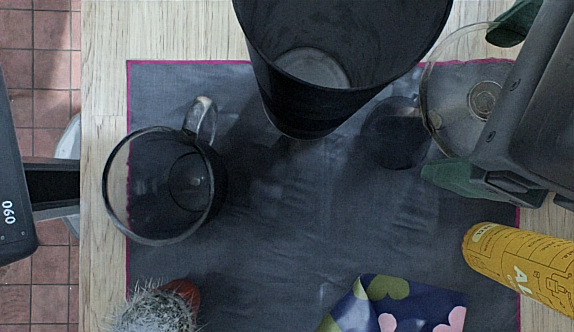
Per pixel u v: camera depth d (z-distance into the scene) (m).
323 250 0.328
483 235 0.299
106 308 0.331
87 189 0.331
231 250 0.330
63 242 1.242
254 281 0.330
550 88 0.092
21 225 0.370
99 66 0.331
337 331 0.304
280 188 0.330
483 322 0.330
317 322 0.328
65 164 0.844
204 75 0.330
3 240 0.345
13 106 1.242
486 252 0.286
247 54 0.331
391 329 0.326
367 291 0.326
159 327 0.239
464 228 0.330
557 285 0.213
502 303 0.330
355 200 0.330
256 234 0.330
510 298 0.330
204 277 0.330
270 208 0.330
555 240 0.237
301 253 0.330
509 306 0.330
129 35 0.331
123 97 0.331
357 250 0.330
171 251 0.330
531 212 0.331
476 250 0.300
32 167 0.731
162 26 0.331
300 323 0.330
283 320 0.330
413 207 0.330
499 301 0.330
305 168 0.330
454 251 0.330
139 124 0.330
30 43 1.242
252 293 0.329
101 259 0.331
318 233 0.328
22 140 1.242
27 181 0.709
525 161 0.094
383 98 0.330
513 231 0.276
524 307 0.331
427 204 0.330
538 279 0.228
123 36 0.331
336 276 0.330
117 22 0.331
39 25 1.242
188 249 0.330
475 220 0.330
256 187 0.330
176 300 0.263
